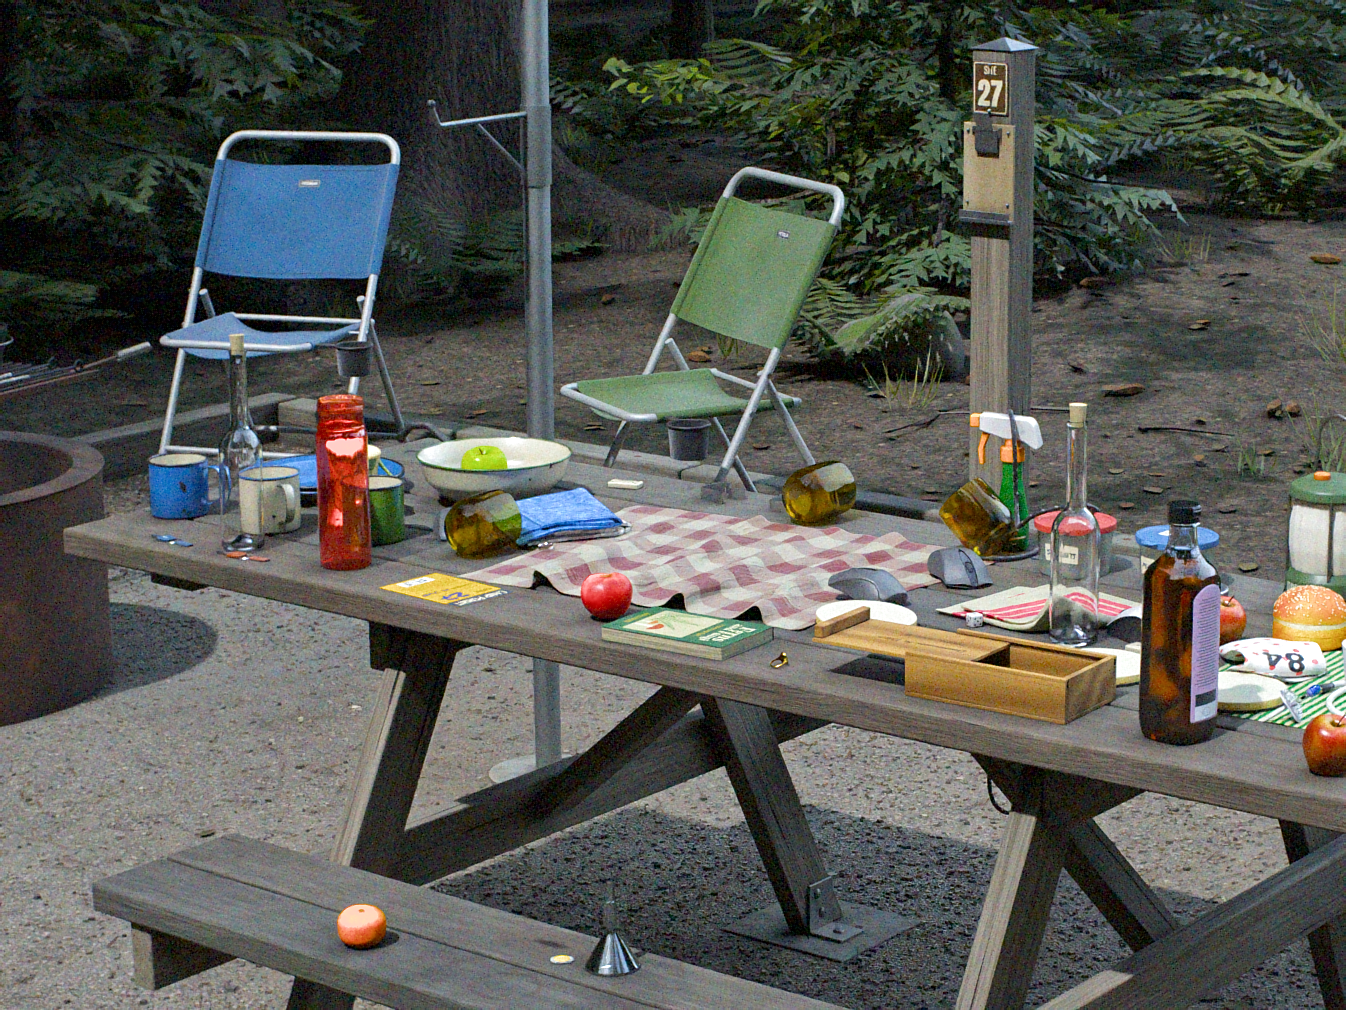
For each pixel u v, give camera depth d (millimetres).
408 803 4166
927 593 4061
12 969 4798
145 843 5376
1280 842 5412
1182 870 5272
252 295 9896
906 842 5410
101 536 4354
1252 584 4112
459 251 10359
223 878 3922
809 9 9915
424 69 10993
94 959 4846
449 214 10872
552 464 4480
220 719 6081
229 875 3936
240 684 6313
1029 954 3603
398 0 10989
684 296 7243
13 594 5986
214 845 4042
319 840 5392
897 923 5022
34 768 5774
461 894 5150
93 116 10077
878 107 10875
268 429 8250
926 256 9605
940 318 9134
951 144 9769
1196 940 3849
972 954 3564
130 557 4320
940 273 9528
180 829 5449
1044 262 10057
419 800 5614
